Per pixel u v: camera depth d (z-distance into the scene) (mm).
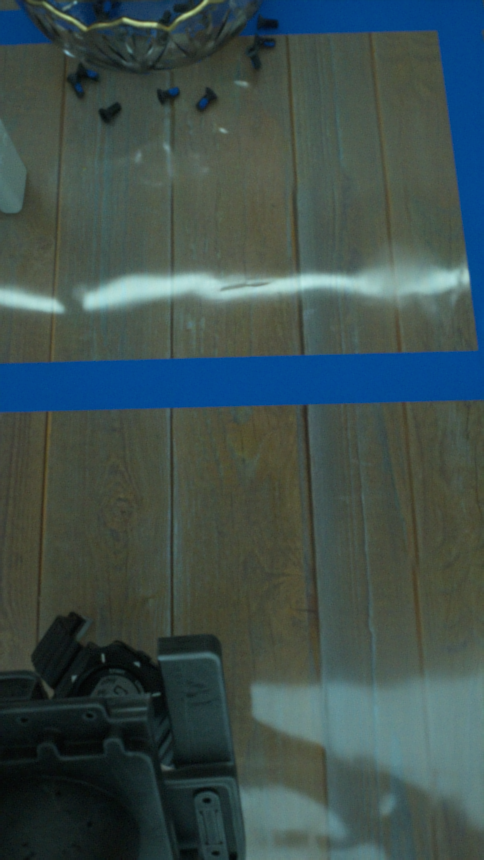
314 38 526
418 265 475
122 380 458
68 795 202
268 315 467
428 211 485
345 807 389
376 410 449
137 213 490
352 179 493
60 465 444
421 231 481
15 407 454
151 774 206
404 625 414
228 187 494
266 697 405
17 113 514
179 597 421
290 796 391
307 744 398
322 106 510
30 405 455
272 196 491
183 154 501
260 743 399
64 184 497
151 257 481
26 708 202
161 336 465
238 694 406
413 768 394
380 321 465
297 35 527
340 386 453
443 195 488
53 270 480
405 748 397
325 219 485
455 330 462
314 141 502
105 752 202
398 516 431
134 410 452
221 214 488
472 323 463
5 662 413
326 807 389
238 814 241
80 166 501
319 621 416
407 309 467
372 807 389
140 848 222
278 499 435
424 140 500
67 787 204
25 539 432
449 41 522
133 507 436
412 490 435
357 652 411
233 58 523
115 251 482
